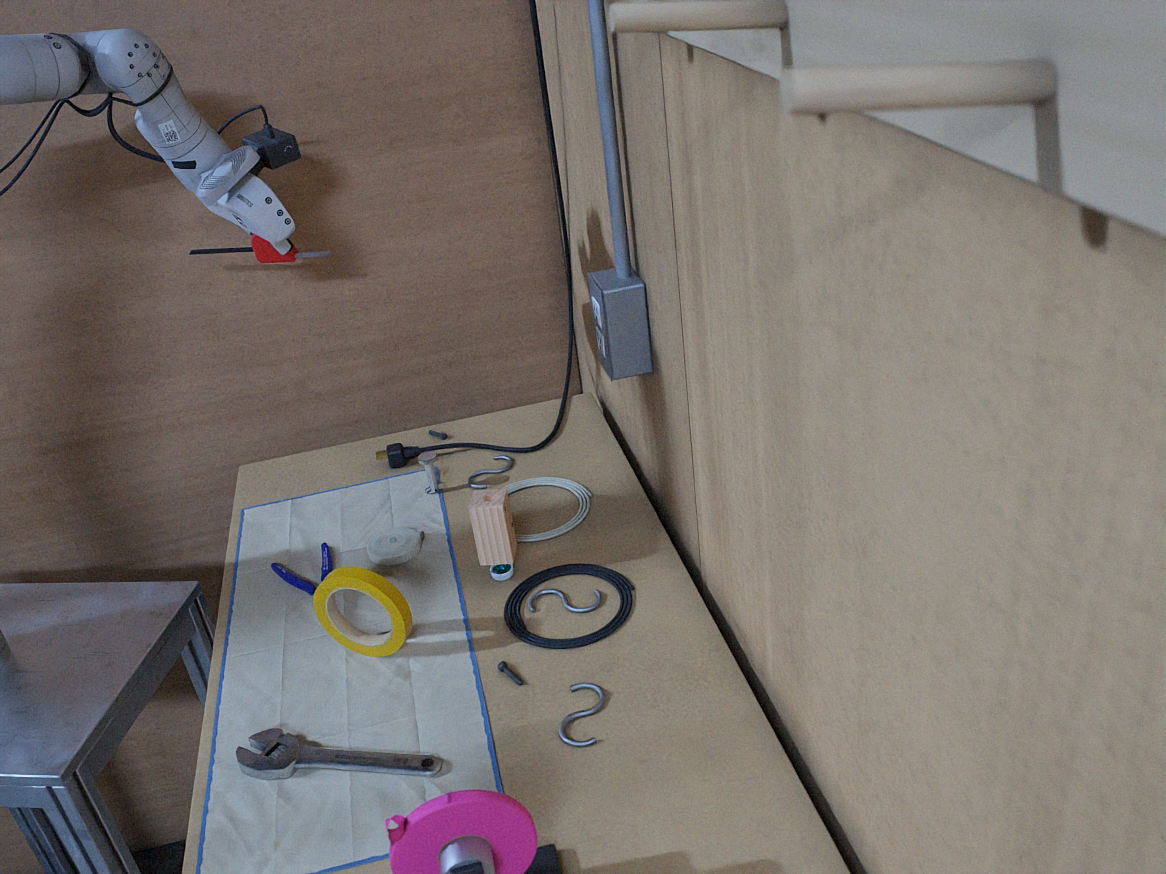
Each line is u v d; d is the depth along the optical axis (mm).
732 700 1004
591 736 984
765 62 635
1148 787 435
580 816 903
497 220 1636
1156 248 364
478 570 1241
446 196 1601
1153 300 372
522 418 1570
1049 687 498
